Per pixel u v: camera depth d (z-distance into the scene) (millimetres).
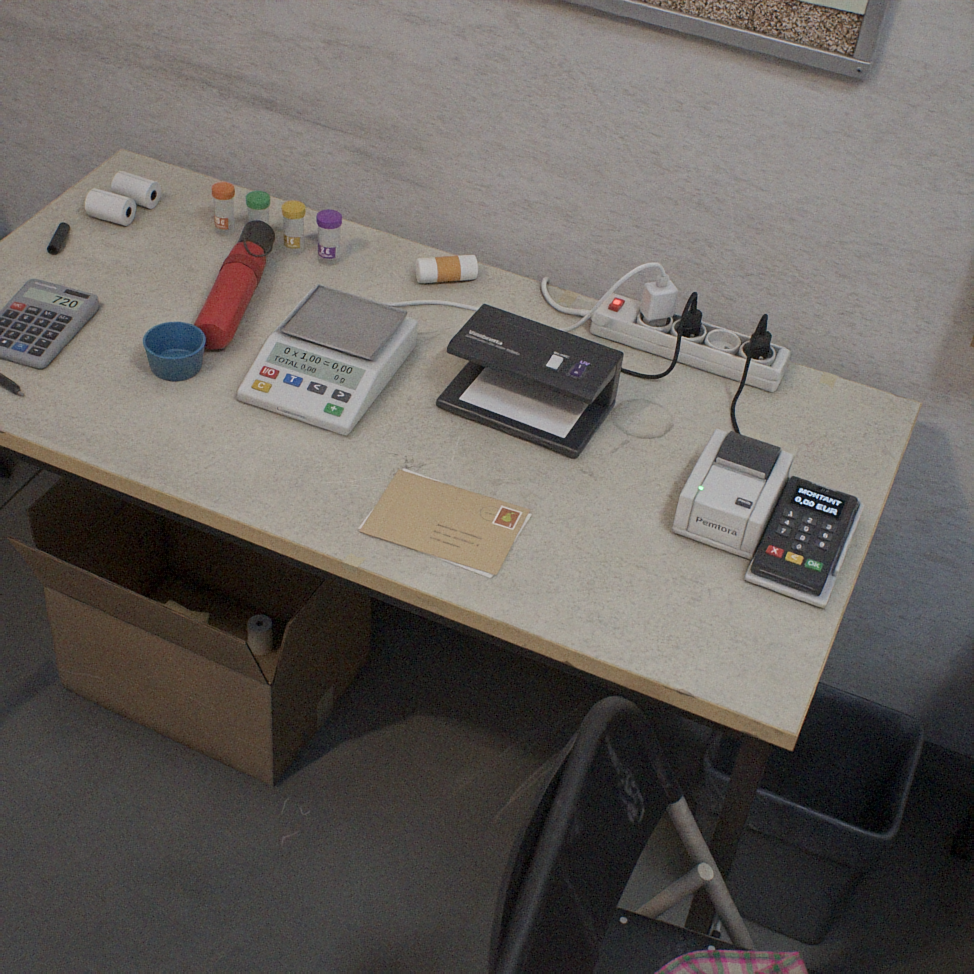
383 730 2398
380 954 2110
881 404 1914
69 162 2378
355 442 1785
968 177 1779
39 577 2219
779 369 1889
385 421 1817
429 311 1988
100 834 2219
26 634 2489
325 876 2195
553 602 1618
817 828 1961
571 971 1411
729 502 1664
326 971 2085
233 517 1677
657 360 1947
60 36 2228
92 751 2327
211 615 2544
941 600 2183
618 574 1656
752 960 1649
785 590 1642
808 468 1812
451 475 1755
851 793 2194
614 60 1878
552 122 1969
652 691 1557
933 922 2214
